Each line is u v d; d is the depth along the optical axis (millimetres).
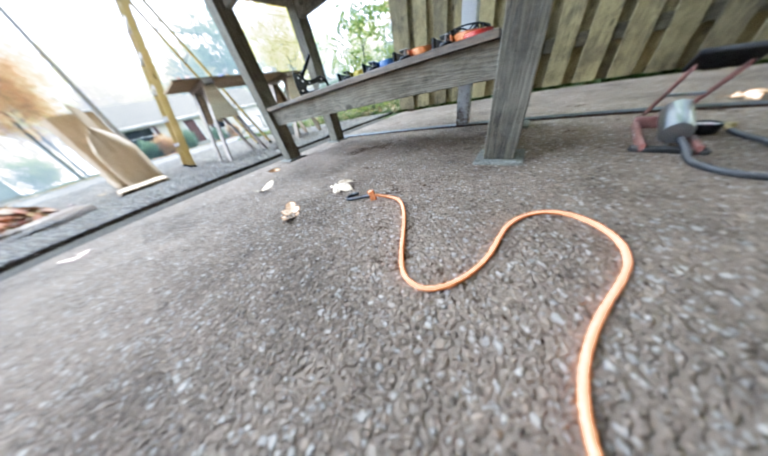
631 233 264
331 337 230
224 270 388
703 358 149
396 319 233
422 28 1750
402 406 166
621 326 180
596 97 1038
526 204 367
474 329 206
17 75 8572
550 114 909
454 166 598
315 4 960
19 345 325
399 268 299
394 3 1781
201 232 575
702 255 217
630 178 369
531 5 348
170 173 2313
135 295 379
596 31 1241
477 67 466
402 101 2337
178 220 718
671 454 117
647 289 201
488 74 463
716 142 416
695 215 265
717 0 966
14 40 8755
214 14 800
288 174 949
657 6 1059
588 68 1361
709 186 307
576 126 690
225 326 274
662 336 166
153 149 14696
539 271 246
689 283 196
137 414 199
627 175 379
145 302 355
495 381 167
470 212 382
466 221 361
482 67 461
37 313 398
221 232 545
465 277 255
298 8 1019
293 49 18441
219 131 1845
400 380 182
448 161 645
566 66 1416
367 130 1700
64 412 214
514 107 458
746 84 746
